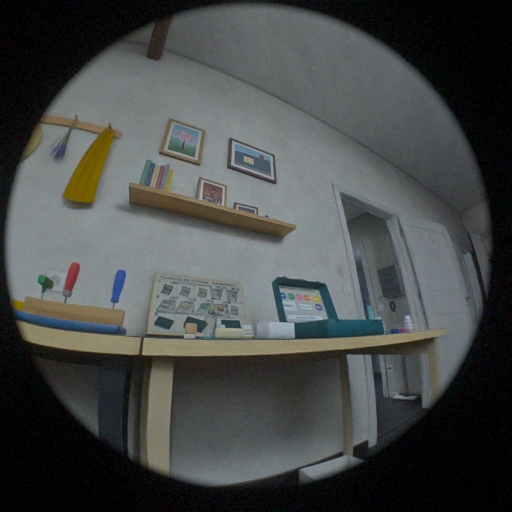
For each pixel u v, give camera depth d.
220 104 1.720
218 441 0.842
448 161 2.857
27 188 0.858
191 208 1.127
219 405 0.908
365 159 2.600
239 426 0.905
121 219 1.028
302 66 1.888
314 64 1.862
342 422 1.128
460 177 3.141
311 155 2.026
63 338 0.284
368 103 2.197
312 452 0.985
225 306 0.984
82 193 0.935
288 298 0.867
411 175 3.229
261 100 2.032
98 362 0.712
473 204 3.817
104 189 1.041
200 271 1.111
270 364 1.001
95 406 0.703
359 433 1.144
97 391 0.730
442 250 2.294
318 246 1.581
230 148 1.530
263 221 1.250
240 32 1.613
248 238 1.326
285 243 1.447
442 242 2.358
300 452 0.962
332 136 2.416
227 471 0.797
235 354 0.393
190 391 0.882
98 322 0.543
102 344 0.307
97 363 0.710
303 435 1.007
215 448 0.825
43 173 0.920
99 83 1.265
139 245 1.023
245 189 1.471
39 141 0.952
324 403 1.129
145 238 1.048
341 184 2.070
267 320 1.174
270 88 2.109
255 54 1.797
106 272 0.913
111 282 0.908
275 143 1.837
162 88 1.501
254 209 1.339
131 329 0.875
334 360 1.268
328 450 1.023
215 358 0.905
